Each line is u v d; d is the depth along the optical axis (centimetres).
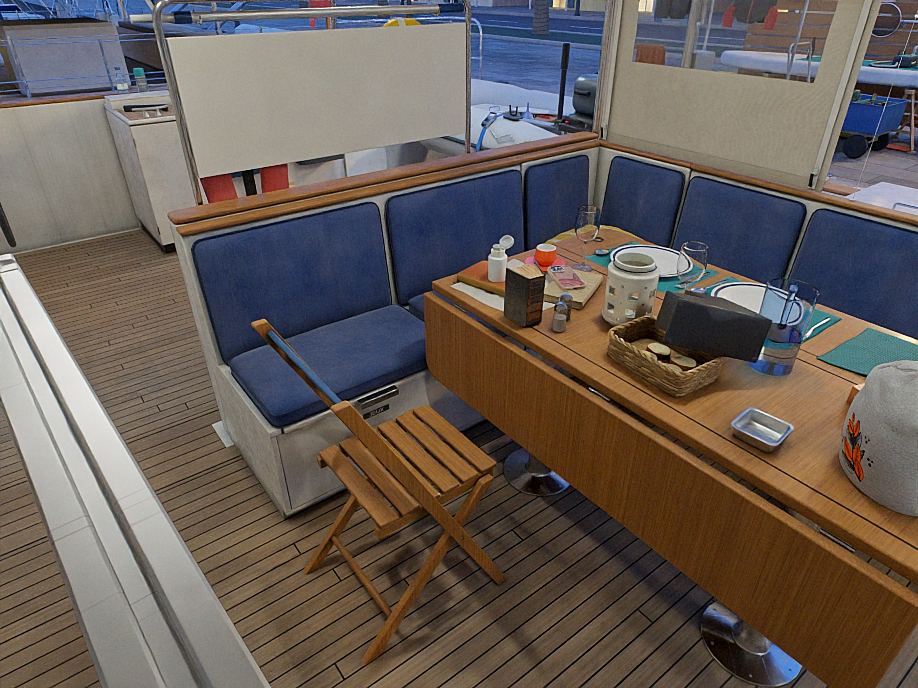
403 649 163.5
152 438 238.4
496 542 194.4
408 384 206.2
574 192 282.8
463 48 242.0
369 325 219.0
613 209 286.2
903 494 104.8
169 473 221.6
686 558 133.2
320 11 206.6
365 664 159.6
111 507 26.4
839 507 108.5
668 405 134.2
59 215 406.2
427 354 199.9
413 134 244.5
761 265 236.6
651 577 183.0
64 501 25.5
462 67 245.4
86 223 417.8
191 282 199.6
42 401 33.0
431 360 199.0
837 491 111.9
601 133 285.2
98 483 27.6
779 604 116.8
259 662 160.5
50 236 408.1
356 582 181.6
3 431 242.2
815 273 221.4
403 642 165.3
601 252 207.8
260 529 199.1
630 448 136.3
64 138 390.2
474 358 177.2
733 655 160.5
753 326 135.9
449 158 254.8
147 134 356.1
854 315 213.8
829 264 217.1
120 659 19.6
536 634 167.2
